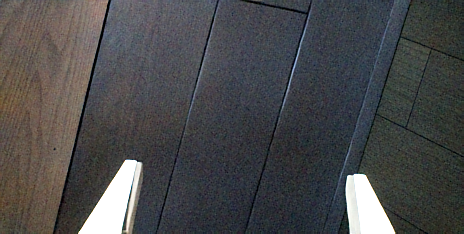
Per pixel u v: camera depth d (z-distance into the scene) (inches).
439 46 73.64
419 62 75.25
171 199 69.75
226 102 69.55
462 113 71.08
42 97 60.96
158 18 63.78
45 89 60.89
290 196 76.49
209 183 71.28
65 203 64.65
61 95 61.69
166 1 63.68
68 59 61.08
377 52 76.67
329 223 80.17
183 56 65.98
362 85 76.78
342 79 75.30
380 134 78.15
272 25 69.51
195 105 68.05
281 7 70.29
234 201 73.31
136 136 66.05
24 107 60.49
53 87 61.16
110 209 9.68
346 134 77.67
